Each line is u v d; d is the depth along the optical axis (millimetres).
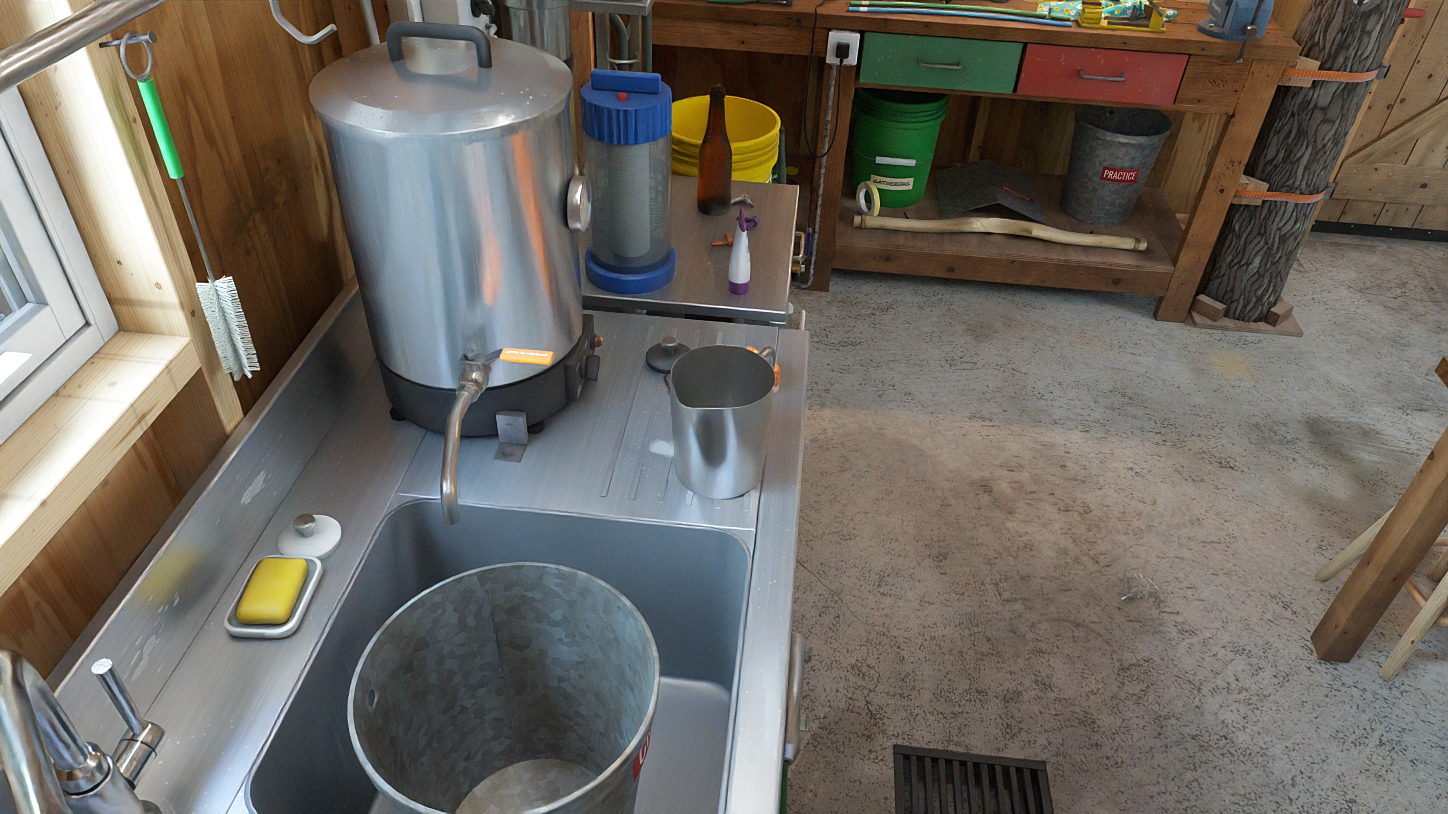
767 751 946
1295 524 2492
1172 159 3578
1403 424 2824
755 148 2001
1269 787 1924
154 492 1116
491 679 1158
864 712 2022
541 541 1214
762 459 1208
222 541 1059
